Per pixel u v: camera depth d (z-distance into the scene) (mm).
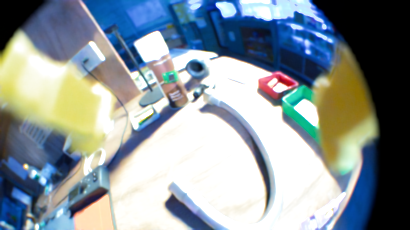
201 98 312
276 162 146
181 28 1691
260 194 154
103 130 55
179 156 241
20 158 342
